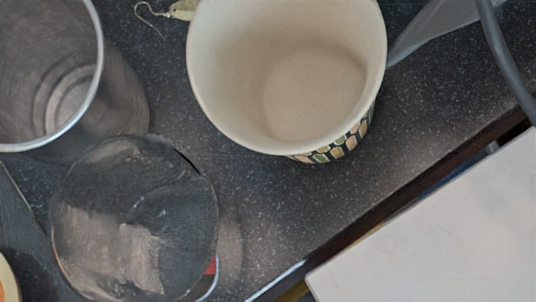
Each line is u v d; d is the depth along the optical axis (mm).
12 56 671
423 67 722
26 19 654
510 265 663
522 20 724
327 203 712
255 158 716
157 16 728
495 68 721
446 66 722
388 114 718
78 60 717
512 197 668
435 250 665
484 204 667
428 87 720
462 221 666
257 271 708
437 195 668
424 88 720
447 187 669
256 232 711
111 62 624
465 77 720
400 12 726
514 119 733
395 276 663
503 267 663
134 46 726
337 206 712
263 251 709
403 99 719
